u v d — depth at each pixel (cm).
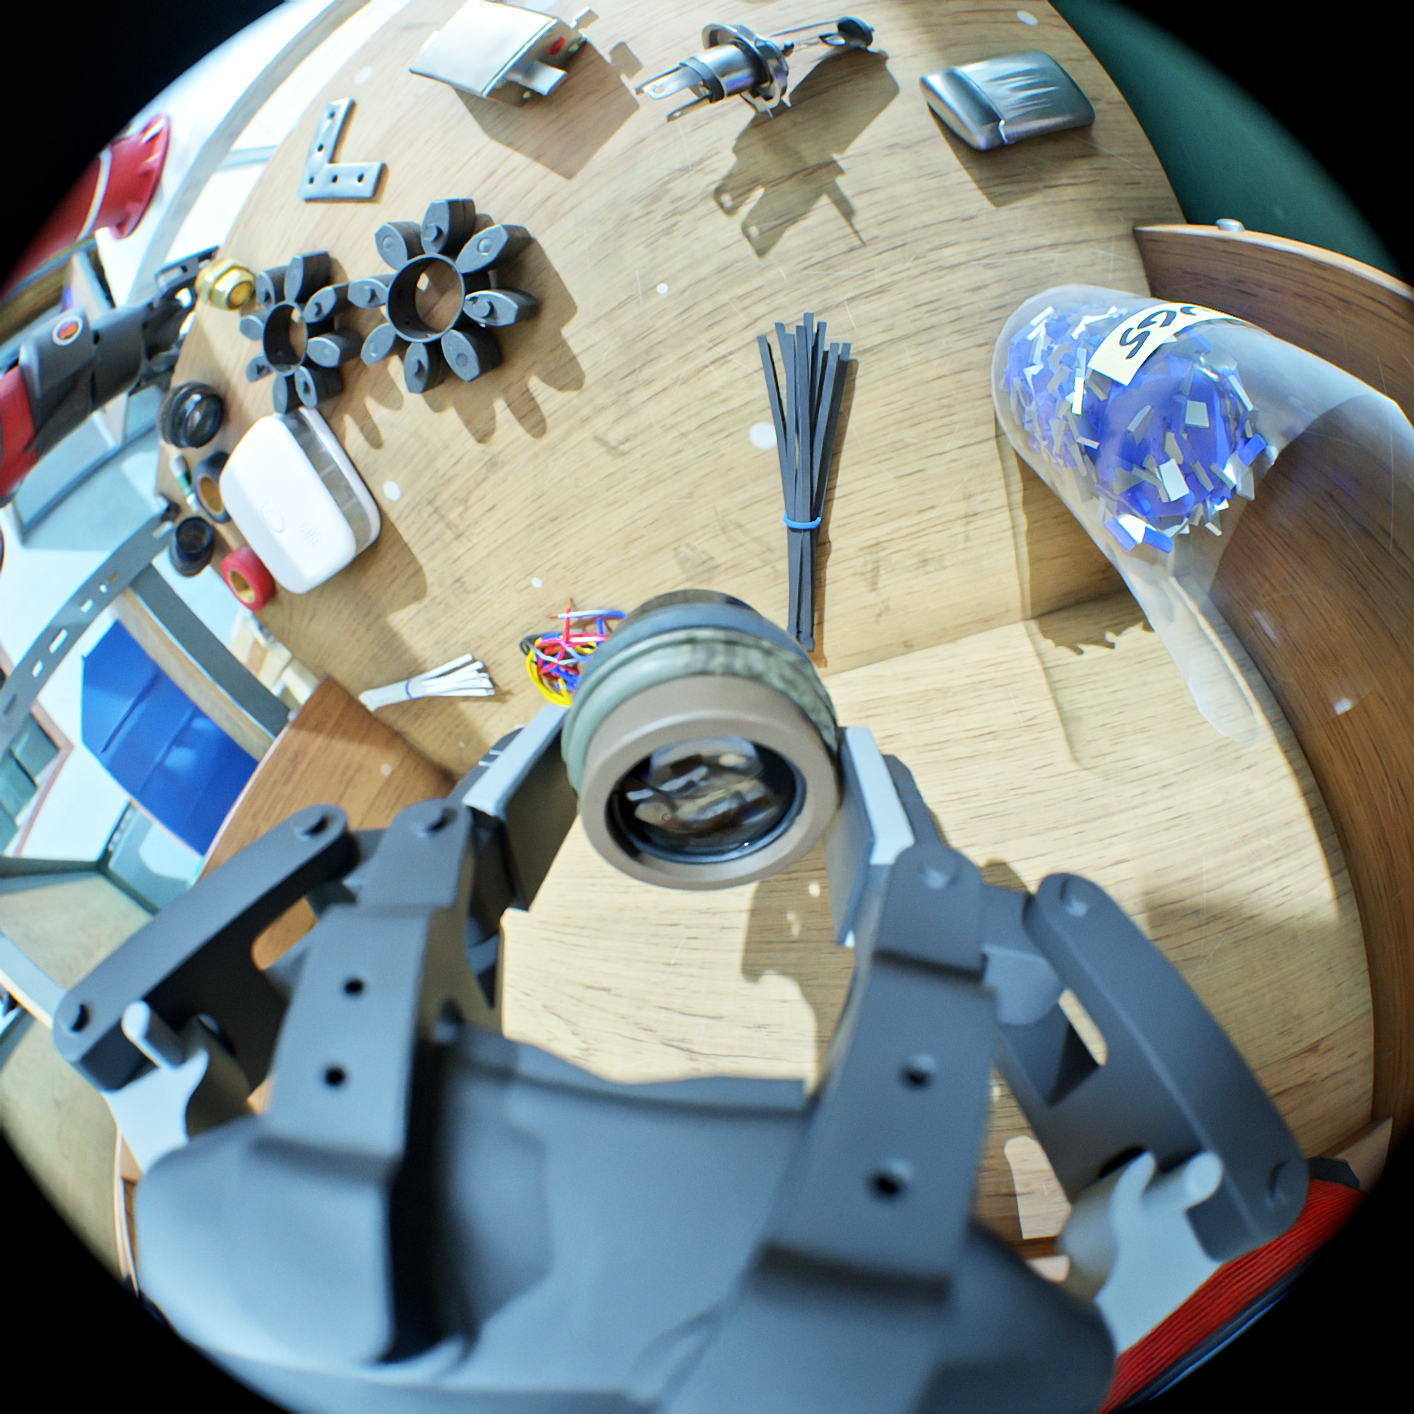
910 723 23.9
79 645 64.8
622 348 17.6
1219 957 9.2
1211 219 5.5
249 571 28.7
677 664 7.1
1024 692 21.0
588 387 19.1
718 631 7.4
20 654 43.1
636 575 26.6
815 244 13.1
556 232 13.6
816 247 13.2
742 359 17.3
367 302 13.9
